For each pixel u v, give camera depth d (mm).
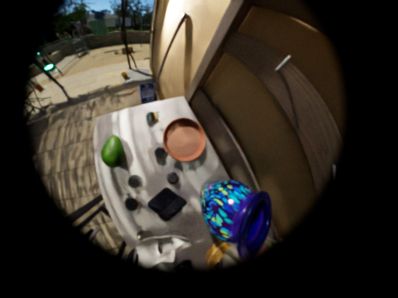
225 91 224
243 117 186
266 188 95
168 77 663
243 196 58
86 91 761
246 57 110
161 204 106
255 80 130
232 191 76
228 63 180
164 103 324
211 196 88
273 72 74
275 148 100
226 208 51
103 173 95
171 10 288
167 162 197
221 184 109
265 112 124
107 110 843
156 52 915
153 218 71
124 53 2029
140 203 90
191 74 357
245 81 155
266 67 83
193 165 214
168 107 319
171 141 238
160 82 1008
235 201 55
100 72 1153
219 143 260
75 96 578
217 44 144
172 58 493
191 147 247
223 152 247
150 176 153
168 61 575
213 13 126
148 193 118
